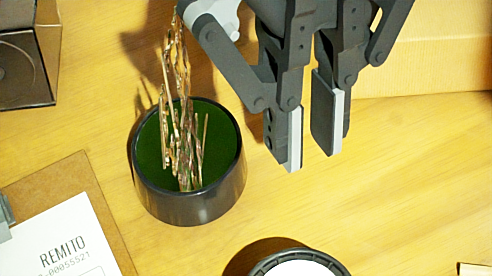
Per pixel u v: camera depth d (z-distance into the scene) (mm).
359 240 679
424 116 735
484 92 743
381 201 696
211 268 676
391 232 681
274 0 452
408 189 699
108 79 780
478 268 650
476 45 707
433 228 680
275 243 684
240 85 467
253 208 701
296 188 708
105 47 800
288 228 690
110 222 699
